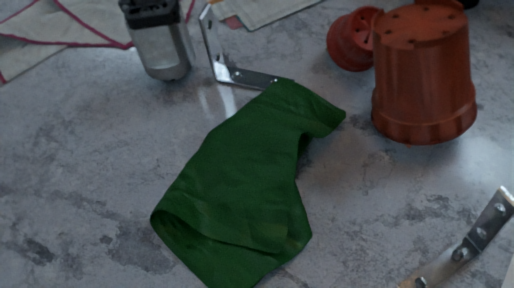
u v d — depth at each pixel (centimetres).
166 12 34.3
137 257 36.5
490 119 39.1
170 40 36.9
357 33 36.0
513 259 34.7
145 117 41.3
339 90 41.0
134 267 36.2
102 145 40.5
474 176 37.2
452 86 32.0
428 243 35.4
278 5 44.9
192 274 35.7
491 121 39.1
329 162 38.4
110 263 36.4
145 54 38.1
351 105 40.3
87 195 38.8
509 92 40.1
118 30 45.4
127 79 43.1
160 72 39.8
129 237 37.1
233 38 44.1
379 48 31.7
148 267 36.1
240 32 44.3
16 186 39.7
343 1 45.1
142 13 34.5
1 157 41.0
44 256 37.0
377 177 37.7
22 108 42.9
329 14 44.5
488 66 41.3
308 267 35.3
